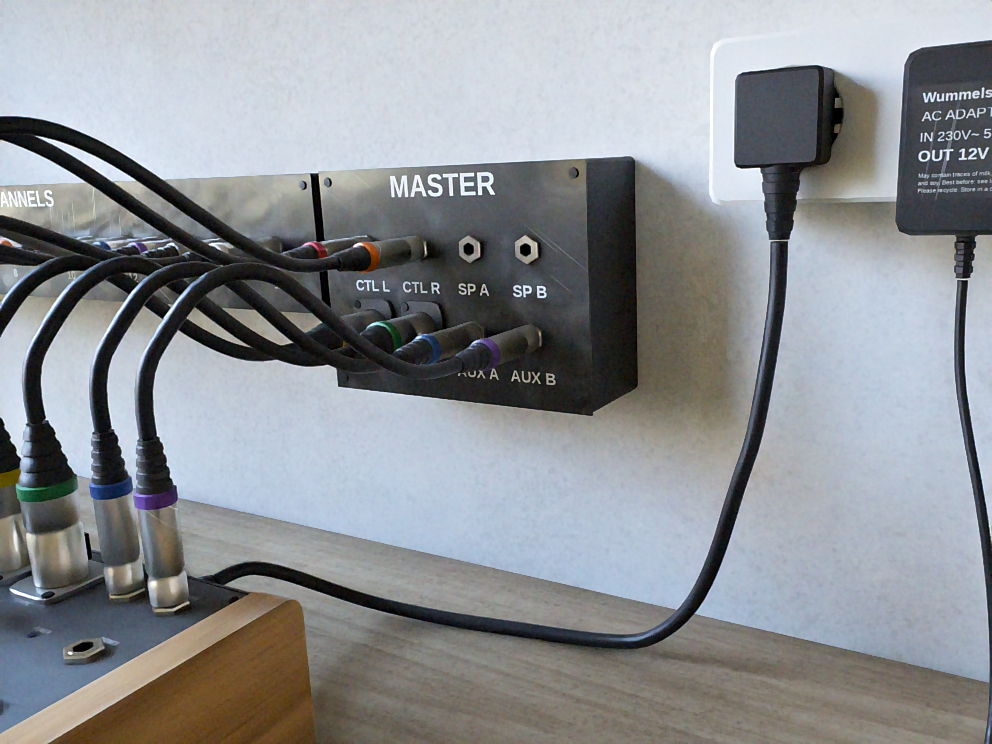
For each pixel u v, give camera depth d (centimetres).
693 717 38.5
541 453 51.9
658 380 47.1
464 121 49.9
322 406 60.3
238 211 52.7
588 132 46.2
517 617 47.5
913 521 41.9
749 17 41.0
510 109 48.3
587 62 45.5
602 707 39.4
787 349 43.2
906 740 36.5
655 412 47.6
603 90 45.3
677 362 46.3
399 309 48.0
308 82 55.1
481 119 49.3
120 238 57.5
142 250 51.1
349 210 48.3
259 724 31.5
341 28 52.9
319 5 53.4
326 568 54.4
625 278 45.2
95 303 70.7
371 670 43.2
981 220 30.9
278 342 61.2
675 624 41.6
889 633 43.6
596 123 45.9
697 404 46.2
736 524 46.5
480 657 43.8
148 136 63.5
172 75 61.0
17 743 24.9
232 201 52.7
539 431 51.6
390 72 51.8
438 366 37.3
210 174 61.1
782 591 46.0
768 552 45.9
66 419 76.1
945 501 41.0
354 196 47.9
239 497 66.7
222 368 64.7
